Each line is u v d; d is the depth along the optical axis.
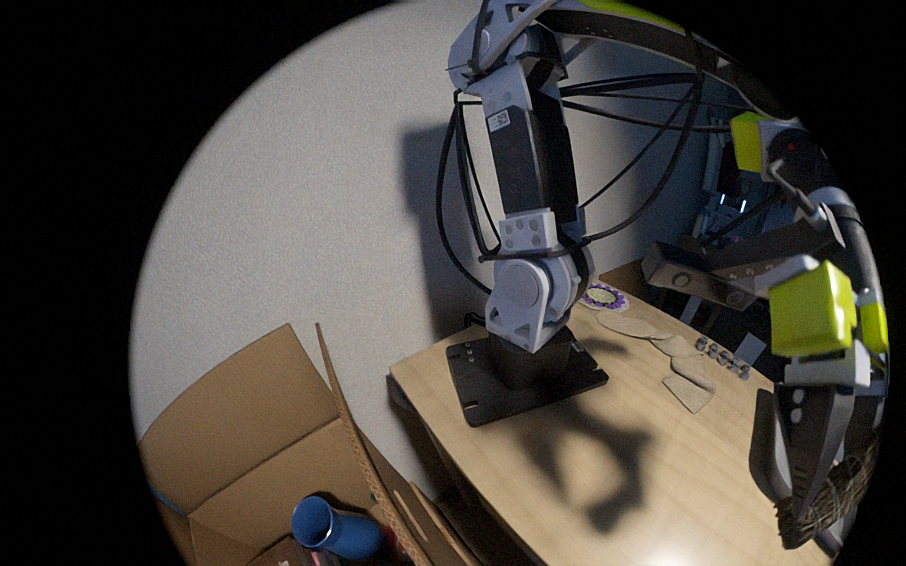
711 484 0.188
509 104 0.109
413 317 0.338
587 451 0.225
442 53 0.127
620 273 0.762
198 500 0.139
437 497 0.758
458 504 0.797
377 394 0.365
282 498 0.273
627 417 0.254
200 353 0.135
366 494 0.433
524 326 0.243
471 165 0.176
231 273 0.137
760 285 0.056
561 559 0.154
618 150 0.406
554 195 0.150
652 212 0.703
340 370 0.295
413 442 0.502
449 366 0.304
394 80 0.129
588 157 0.370
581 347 0.325
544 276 0.175
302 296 0.211
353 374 0.314
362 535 0.317
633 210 0.602
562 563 0.151
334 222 0.194
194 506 0.130
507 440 0.232
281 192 0.136
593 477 0.205
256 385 0.195
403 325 0.333
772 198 0.095
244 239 0.132
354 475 0.379
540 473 0.208
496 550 0.685
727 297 0.167
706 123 0.628
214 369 0.146
